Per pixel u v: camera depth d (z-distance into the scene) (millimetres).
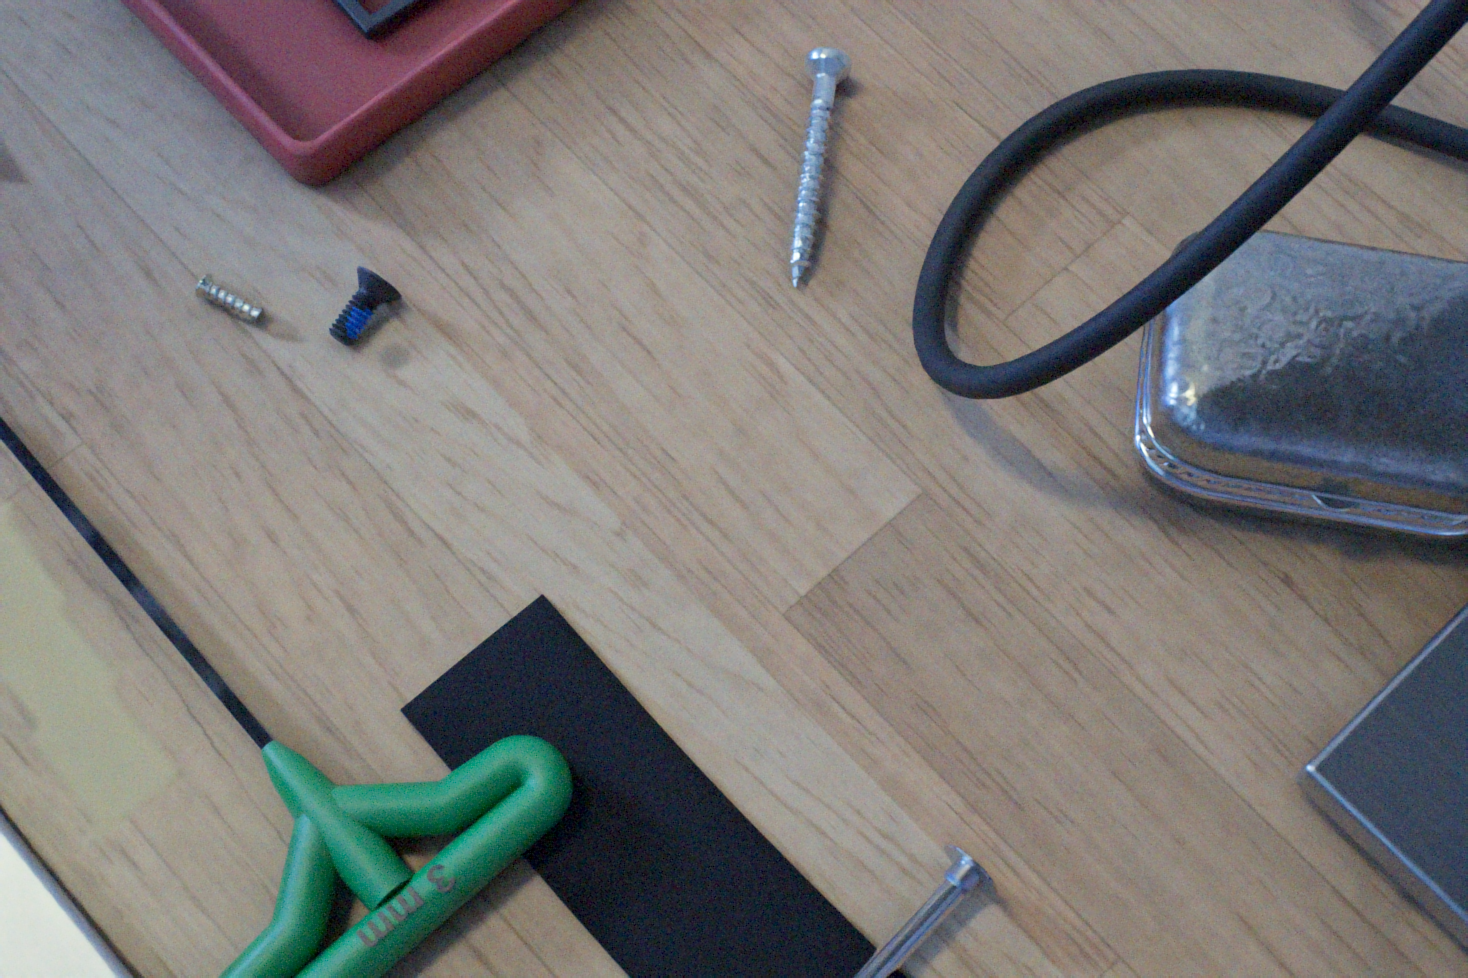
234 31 492
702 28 500
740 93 493
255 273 470
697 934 411
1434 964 415
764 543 447
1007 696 435
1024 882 419
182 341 462
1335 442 424
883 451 457
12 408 455
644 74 494
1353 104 357
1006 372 419
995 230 480
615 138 487
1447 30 346
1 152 480
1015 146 481
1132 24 504
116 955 408
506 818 409
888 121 491
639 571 444
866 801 425
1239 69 500
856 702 433
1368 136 493
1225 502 445
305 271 470
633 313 468
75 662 432
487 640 435
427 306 468
